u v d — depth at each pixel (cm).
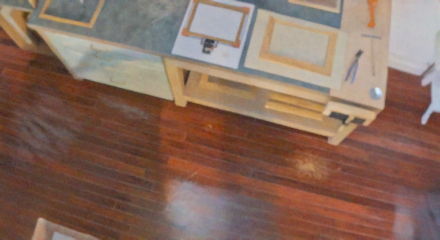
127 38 213.6
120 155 279.7
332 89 202.9
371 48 210.0
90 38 215.2
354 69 206.8
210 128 286.2
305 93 209.3
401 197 267.8
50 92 296.5
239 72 207.1
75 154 279.9
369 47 211.5
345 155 278.8
